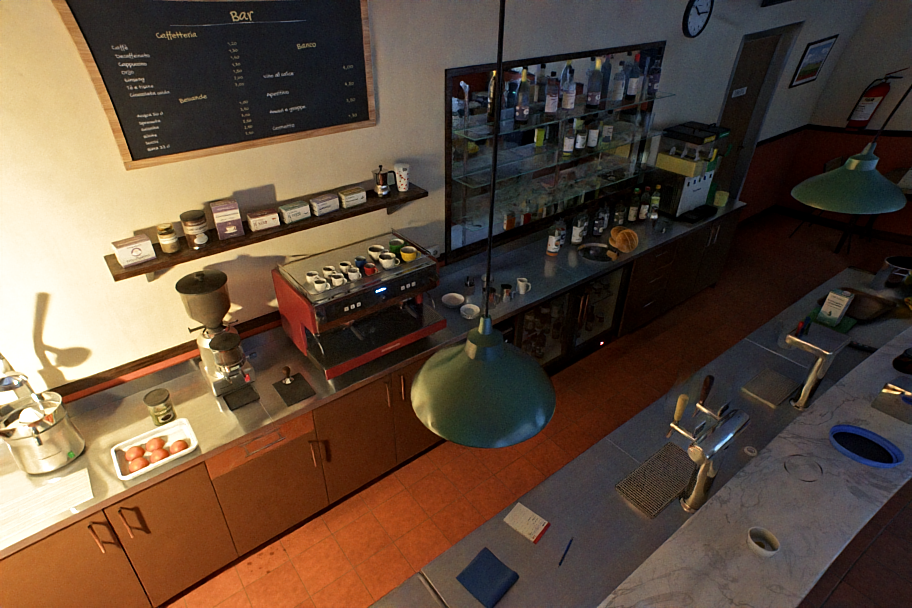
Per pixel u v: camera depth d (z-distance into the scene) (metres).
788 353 2.894
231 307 2.762
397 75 2.767
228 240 2.415
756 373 2.753
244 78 2.314
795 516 1.824
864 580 2.833
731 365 2.807
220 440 2.368
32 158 2.023
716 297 5.075
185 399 2.591
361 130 2.777
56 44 1.941
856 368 2.482
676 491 2.134
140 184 2.257
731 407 2.543
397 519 3.052
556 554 1.911
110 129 2.113
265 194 2.610
